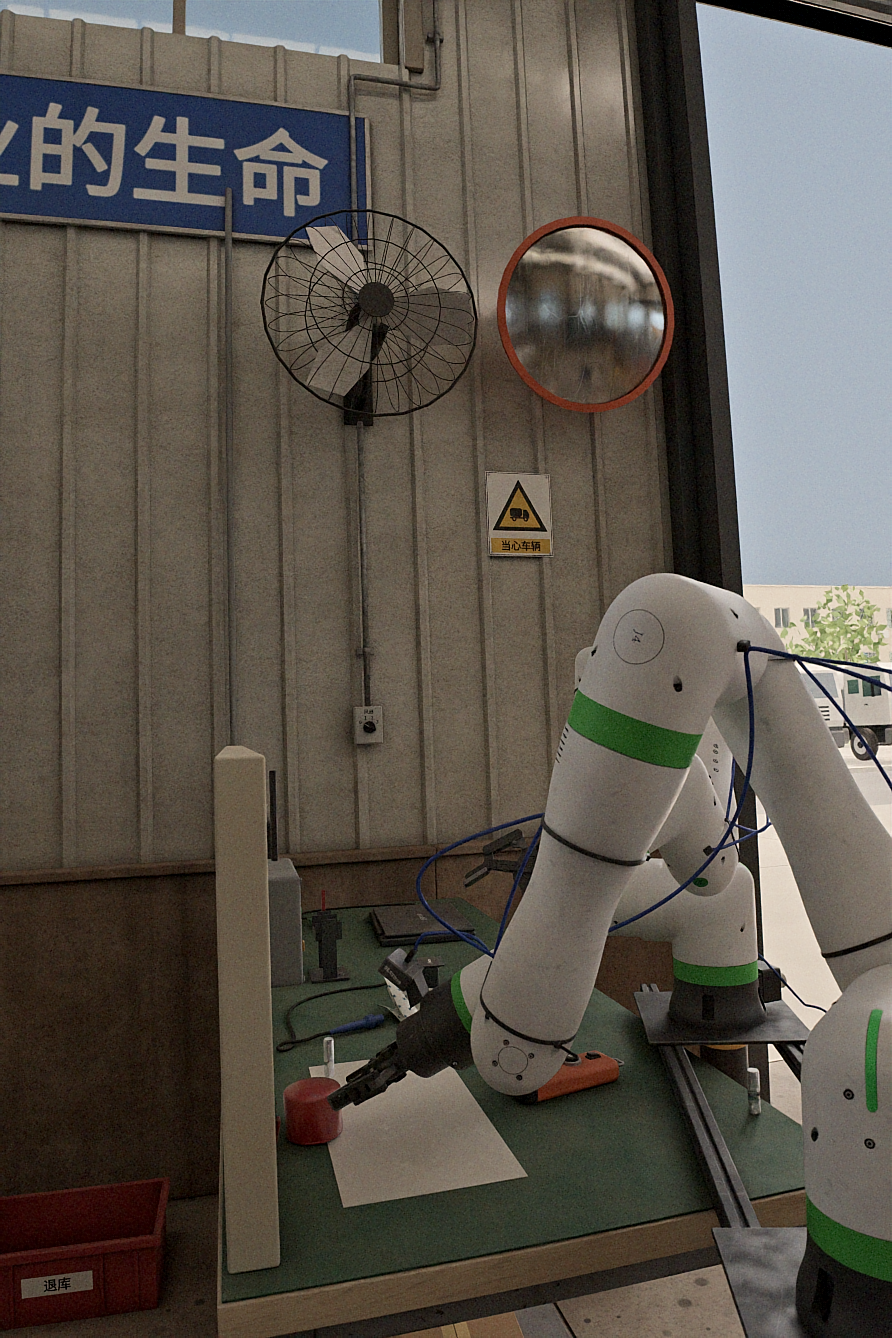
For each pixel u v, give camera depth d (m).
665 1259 0.902
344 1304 0.778
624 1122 1.089
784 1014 1.363
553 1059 0.830
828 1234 0.633
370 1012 1.574
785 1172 0.943
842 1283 0.618
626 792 0.759
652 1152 1.007
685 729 0.754
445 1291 0.803
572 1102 1.157
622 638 0.755
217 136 2.813
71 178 2.682
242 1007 0.817
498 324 2.770
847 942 0.800
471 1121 1.109
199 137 2.798
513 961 0.825
